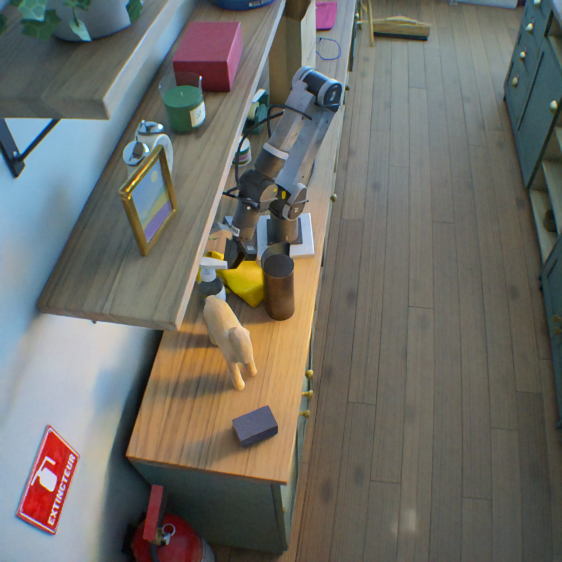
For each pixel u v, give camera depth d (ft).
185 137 3.231
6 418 2.339
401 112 10.561
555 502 5.978
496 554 5.670
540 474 6.205
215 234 3.980
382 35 12.357
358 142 10.014
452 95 10.906
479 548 5.729
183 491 4.052
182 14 4.049
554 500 5.994
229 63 3.386
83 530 3.221
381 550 5.792
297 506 6.142
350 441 6.607
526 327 7.492
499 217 8.787
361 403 6.917
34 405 2.582
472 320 7.602
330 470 6.394
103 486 3.510
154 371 3.904
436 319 7.636
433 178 9.381
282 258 3.799
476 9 13.362
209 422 3.657
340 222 8.808
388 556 5.746
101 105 1.511
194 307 4.234
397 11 12.342
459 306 7.754
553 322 6.971
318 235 4.641
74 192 2.793
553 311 7.069
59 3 1.561
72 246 2.734
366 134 10.153
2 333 2.271
